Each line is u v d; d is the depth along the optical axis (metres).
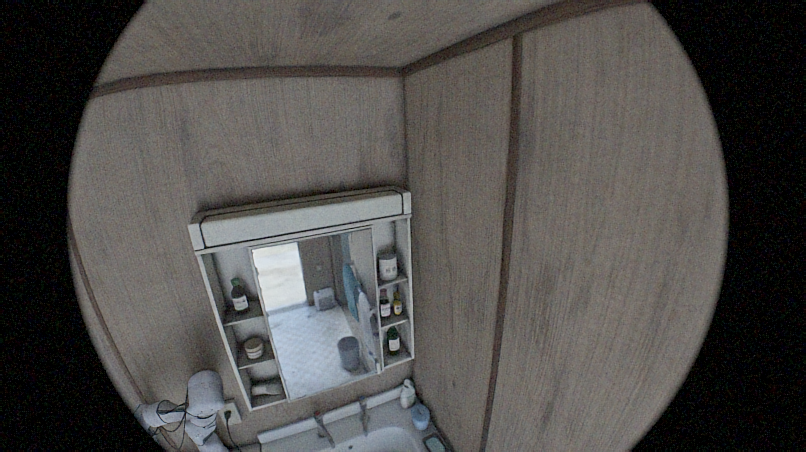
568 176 0.480
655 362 0.368
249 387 0.987
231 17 0.426
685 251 0.324
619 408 0.426
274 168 0.902
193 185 0.818
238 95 0.807
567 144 0.471
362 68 0.923
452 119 0.766
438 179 0.882
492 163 0.652
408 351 1.203
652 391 0.369
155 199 0.782
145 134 0.730
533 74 0.507
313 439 1.156
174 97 0.738
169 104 0.737
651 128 0.344
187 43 0.511
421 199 1.009
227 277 0.917
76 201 0.677
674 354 0.339
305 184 0.953
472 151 0.711
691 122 0.293
